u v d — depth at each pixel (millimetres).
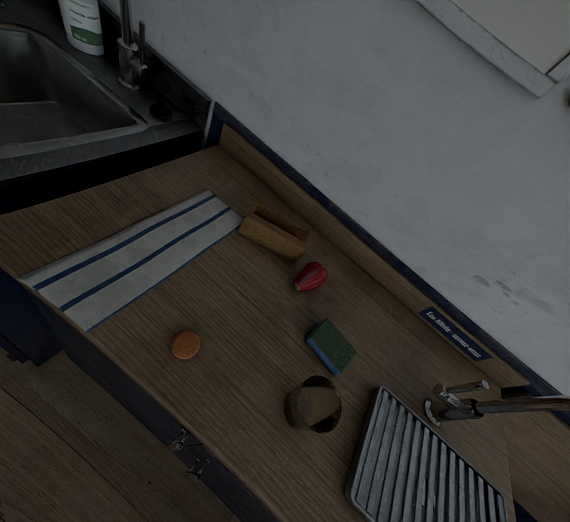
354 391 550
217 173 723
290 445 447
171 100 794
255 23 587
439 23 450
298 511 408
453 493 508
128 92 742
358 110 573
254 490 401
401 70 503
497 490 550
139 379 408
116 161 631
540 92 425
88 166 584
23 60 724
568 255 531
